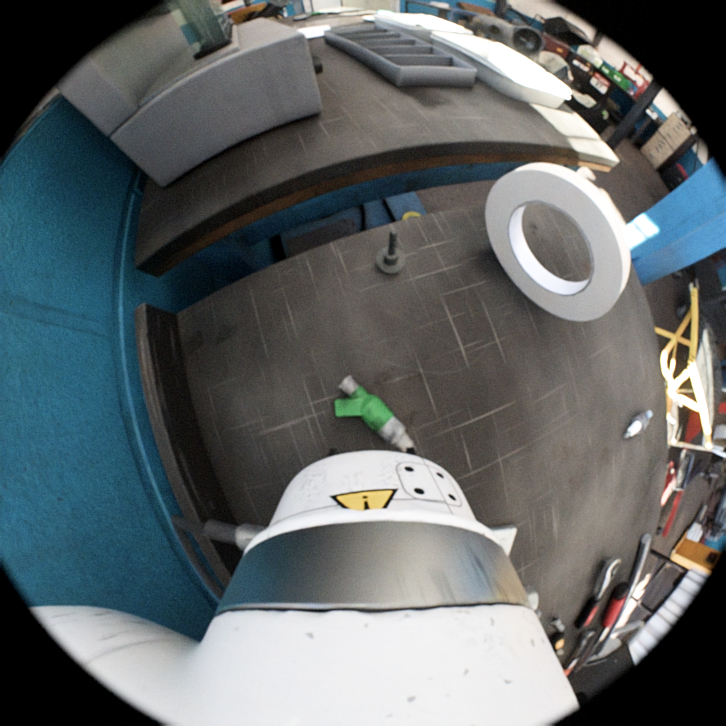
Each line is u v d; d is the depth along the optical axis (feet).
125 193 0.625
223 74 0.305
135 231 0.718
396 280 0.707
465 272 0.696
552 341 0.659
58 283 0.340
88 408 0.415
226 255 0.952
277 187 0.605
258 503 0.681
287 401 0.700
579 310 0.492
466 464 0.651
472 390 0.668
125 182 0.612
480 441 0.654
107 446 0.443
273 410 0.701
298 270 0.730
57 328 0.340
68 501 0.245
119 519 0.376
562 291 0.525
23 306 0.213
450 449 0.658
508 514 0.624
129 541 0.367
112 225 0.572
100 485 0.368
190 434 0.651
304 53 0.325
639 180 3.346
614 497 0.578
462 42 0.551
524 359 0.663
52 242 0.291
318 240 2.997
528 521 0.614
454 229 0.709
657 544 2.322
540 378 0.654
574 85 3.496
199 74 0.266
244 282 0.741
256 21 0.362
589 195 0.273
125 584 0.265
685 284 2.441
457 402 0.668
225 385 0.717
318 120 0.608
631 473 0.577
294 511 0.223
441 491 0.244
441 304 0.693
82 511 0.273
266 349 0.717
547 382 0.651
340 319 0.709
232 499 0.687
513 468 0.638
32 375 0.239
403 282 0.705
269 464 0.689
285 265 0.735
